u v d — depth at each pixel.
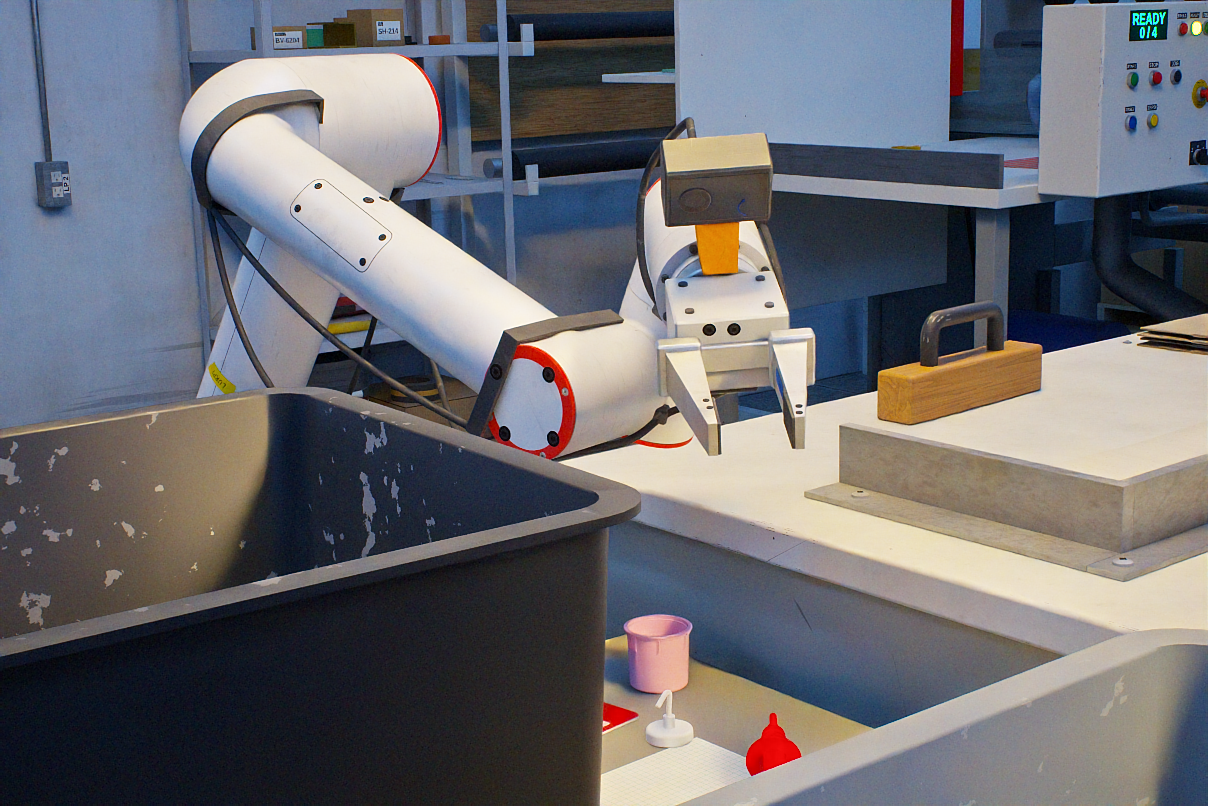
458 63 5.243
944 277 4.934
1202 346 1.810
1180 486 1.176
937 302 5.395
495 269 5.566
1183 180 3.660
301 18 5.001
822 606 1.256
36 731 0.528
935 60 4.774
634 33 5.284
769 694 1.248
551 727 0.648
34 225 4.598
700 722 1.202
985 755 0.546
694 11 4.199
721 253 1.094
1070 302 7.531
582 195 5.746
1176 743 0.606
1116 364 1.768
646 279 1.181
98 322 4.750
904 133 4.738
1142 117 3.535
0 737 0.522
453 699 0.619
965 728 0.538
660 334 1.209
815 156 3.894
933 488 1.260
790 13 4.401
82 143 4.648
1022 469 1.195
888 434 1.289
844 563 1.190
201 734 0.562
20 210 4.569
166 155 4.803
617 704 1.237
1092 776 0.582
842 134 4.586
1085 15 3.437
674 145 1.068
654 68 5.770
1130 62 3.481
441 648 0.611
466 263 1.220
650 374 1.190
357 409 0.816
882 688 1.222
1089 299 7.615
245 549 0.858
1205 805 0.607
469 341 1.183
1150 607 1.053
